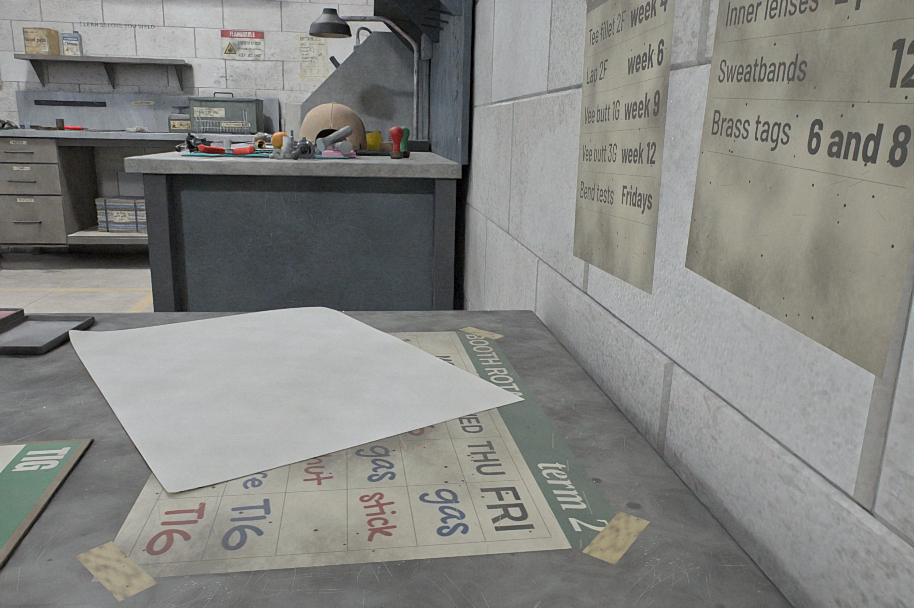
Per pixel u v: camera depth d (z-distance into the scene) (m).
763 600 0.326
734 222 0.404
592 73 0.661
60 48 4.866
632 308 0.570
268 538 0.364
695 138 0.459
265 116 5.099
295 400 0.546
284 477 0.427
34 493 0.398
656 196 0.514
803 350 0.344
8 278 4.331
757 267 0.380
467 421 0.516
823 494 0.331
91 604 0.312
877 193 0.290
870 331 0.294
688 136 0.469
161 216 1.427
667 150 0.502
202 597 0.319
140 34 4.905
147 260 5.003
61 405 0.528
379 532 0.372
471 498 0.408
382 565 0.345
